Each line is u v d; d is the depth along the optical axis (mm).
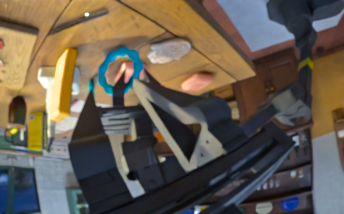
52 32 283
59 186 2941
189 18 319
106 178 74
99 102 698
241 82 2144
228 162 89
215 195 2502
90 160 73
